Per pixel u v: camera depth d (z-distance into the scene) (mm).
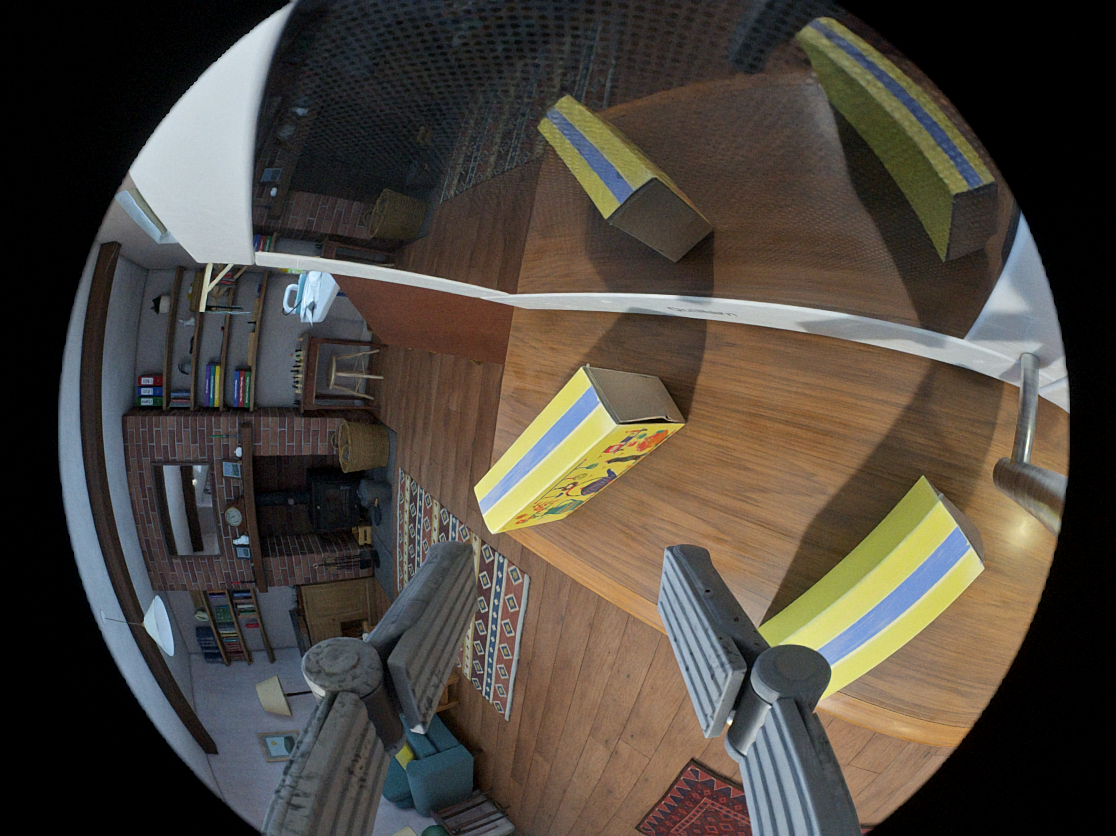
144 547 1837
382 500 3020
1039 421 76
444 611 89
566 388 207
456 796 2090
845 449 165
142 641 1129
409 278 217
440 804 1991
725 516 214
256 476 2969
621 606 267
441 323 625
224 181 55
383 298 719
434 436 2459
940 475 126
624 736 1352
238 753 1622
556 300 244
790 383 187
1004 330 52
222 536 2460
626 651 1376
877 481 152
